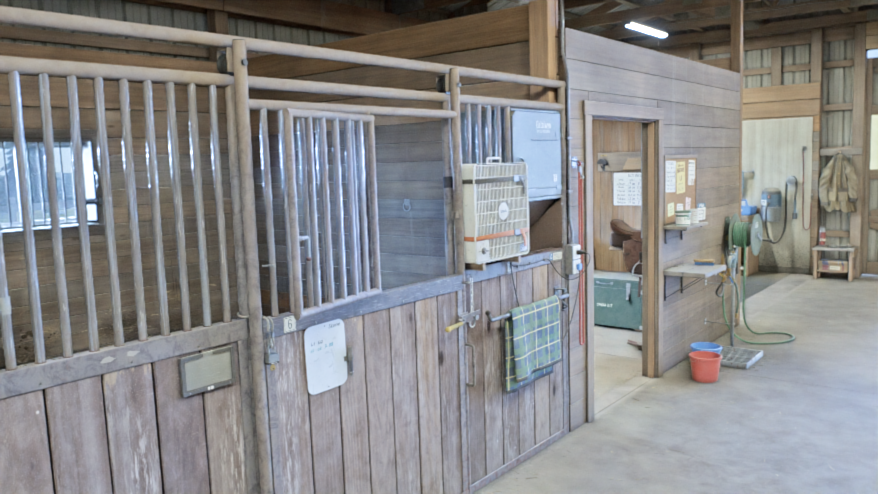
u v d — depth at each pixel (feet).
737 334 23.674
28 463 6.976
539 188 14.145
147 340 7.911
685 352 20.948
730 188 23.503
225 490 8.803
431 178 17.225
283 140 9.025
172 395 8.173
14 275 17.444
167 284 20.672
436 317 11.538
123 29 7.509
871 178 33.302
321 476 9.752
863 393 17.422
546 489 12.964
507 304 13.486
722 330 23.551
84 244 7.341
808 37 33.906
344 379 9.972
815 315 26.014
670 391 18.155
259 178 21.363
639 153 26.059
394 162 18.091
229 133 8.659
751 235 22.385
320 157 9.046
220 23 21.756
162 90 20.261
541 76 14.721
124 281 19.659
